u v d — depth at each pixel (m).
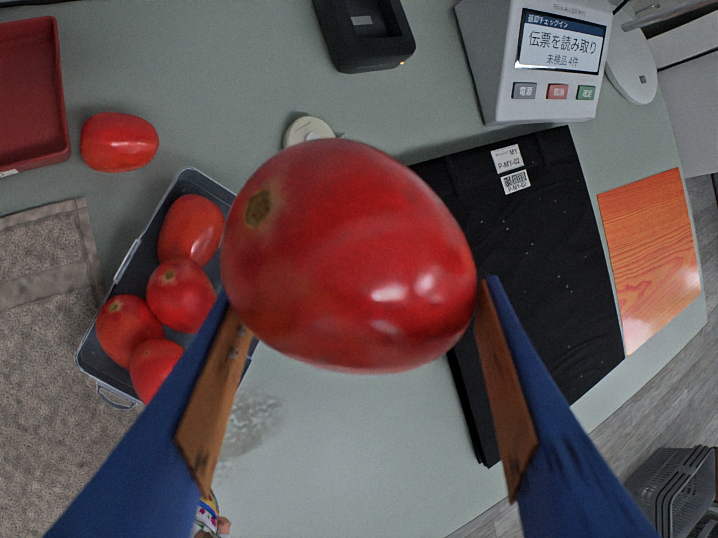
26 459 0.323
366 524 0.467
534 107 0.561
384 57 0.457
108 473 0.066
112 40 0.376
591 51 0.560
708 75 1.554
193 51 0.411
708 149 1.663
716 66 1.511
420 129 0.520
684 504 1.952
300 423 0.442
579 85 0.581
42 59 0.344
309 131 0.445
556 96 0.566
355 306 0.084
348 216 0.083
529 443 0.074
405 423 0.493
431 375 0.510
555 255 0.570
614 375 0.663
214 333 0.100
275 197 0.089
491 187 0.524
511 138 0.550
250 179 0.098
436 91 0.534
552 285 0.564
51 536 0.054
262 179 0.094
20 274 0.334
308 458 0.443
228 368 0.104
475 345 0.505
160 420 0.077
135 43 0.386
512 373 0.088
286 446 0.434
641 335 0.700
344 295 0.083
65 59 0.356
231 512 0.405
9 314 0.327
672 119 1.774
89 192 0.367
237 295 0.093
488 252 0.517
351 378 0.468
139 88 0.388
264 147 0.440
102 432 0.357
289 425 0.437
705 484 1.946
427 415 0.506
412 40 0.473
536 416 0.077
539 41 0.508
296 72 0.457
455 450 0.521
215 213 0.369
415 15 0.528
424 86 0.526
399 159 0.506
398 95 0.510
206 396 0.089
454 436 0.521
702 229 2.447
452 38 0.551
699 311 0.815
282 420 0.434
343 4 0.439
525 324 0.538
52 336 0.344
